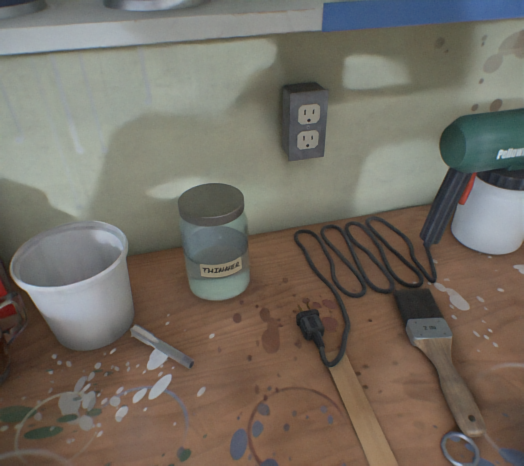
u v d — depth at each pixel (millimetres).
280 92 636
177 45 562
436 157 784
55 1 445
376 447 451
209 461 445
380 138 728
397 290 623
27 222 649
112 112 590
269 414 486
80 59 542
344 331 571
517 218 657
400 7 409
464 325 587
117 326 561
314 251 719
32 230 659
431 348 536
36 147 590
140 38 368
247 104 633
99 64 551
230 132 651
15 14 379
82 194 647
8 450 457
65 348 564
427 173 800
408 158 768
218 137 651
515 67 717
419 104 710
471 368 531
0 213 630
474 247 707
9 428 477
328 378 523
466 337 570
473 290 640
